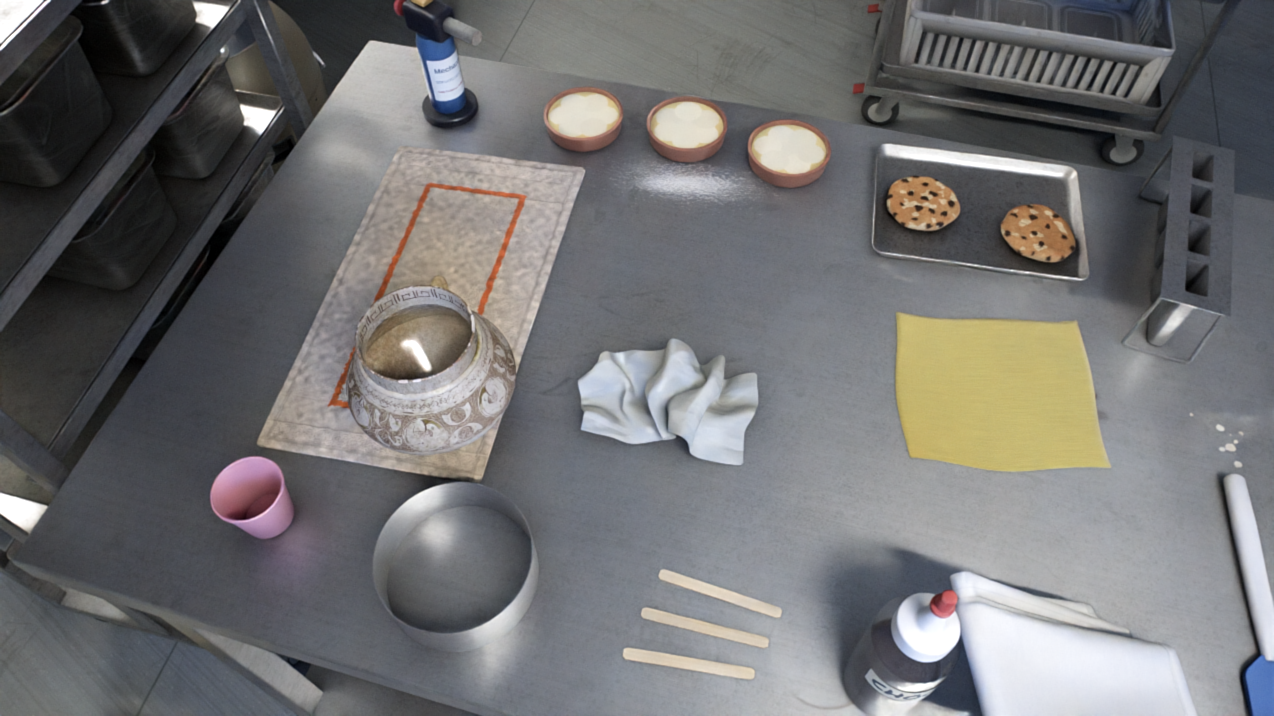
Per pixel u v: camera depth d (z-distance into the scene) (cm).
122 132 101.7
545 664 78.1
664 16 274.1
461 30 103.4
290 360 96.2
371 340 88.3
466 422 81.4
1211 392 92.4
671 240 104.8
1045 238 102.4
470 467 88.3
